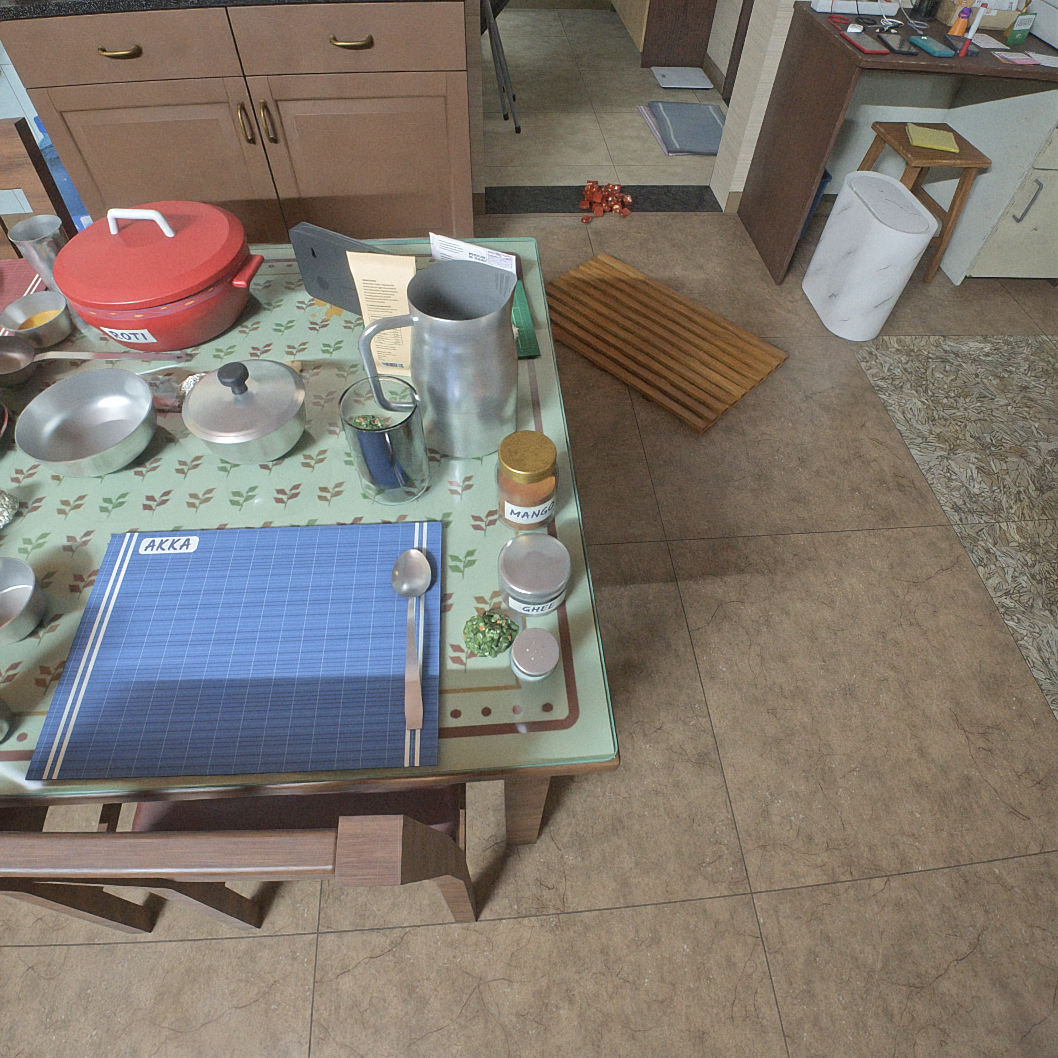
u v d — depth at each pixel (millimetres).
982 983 1061
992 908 1132
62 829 1170
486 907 1124
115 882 684
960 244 2294
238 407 672
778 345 2083
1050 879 1161
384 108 1788
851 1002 1046
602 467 1746
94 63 1612
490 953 1082
